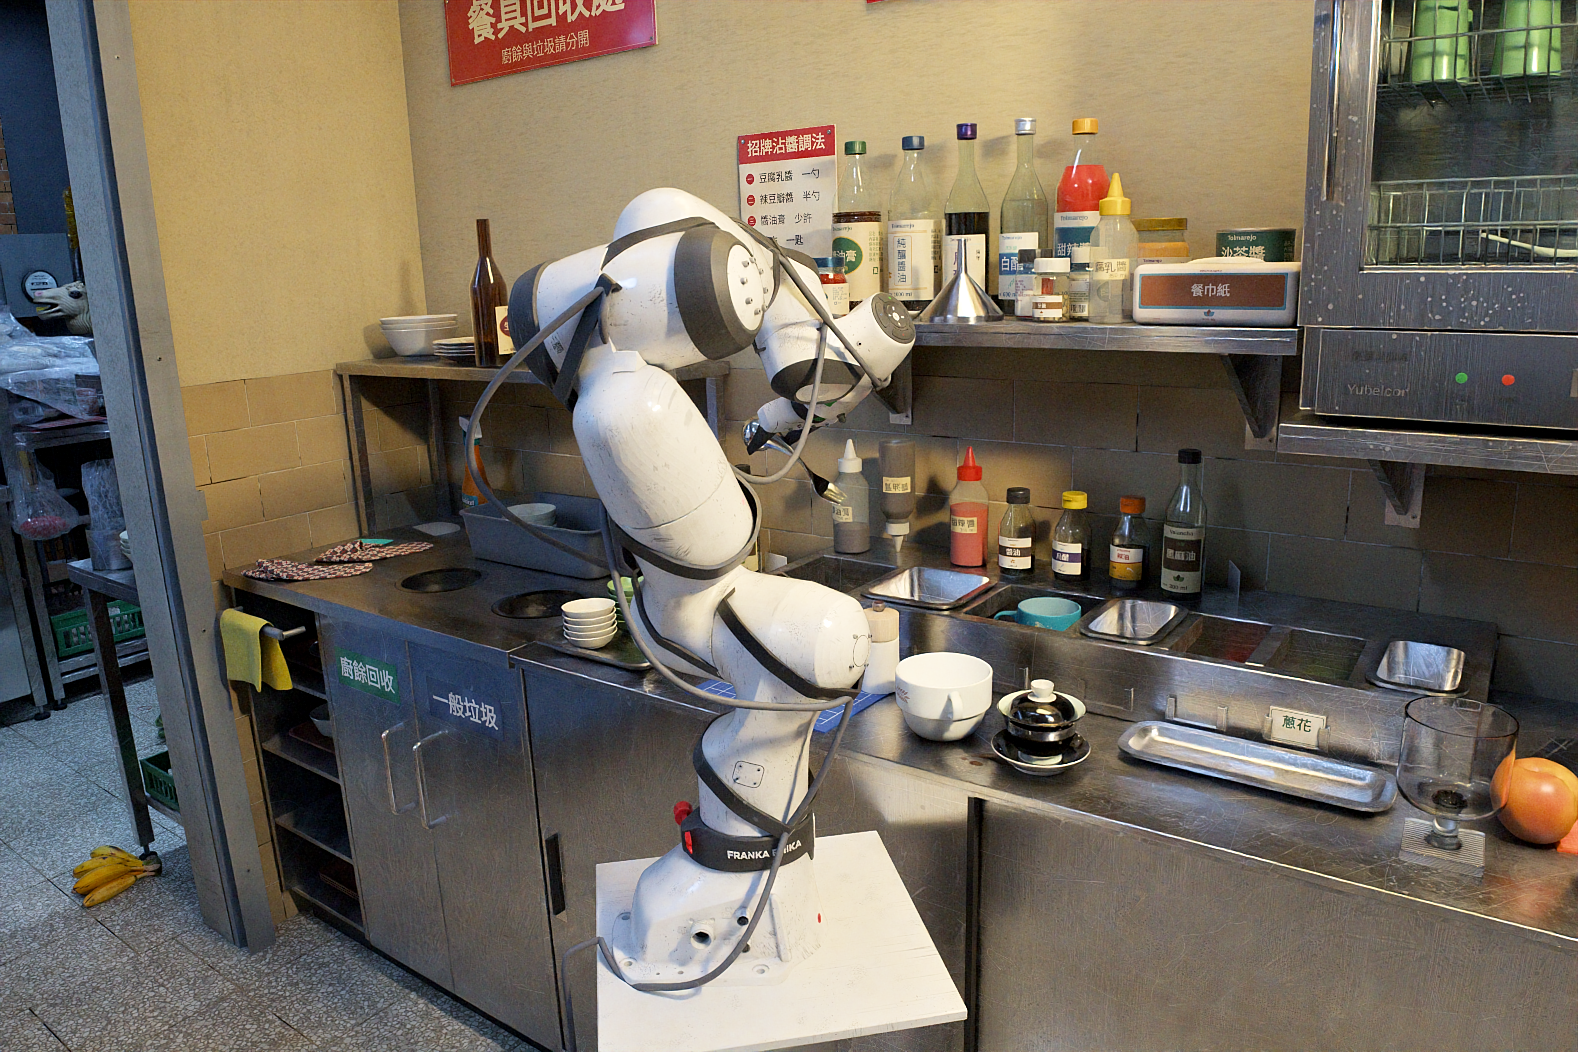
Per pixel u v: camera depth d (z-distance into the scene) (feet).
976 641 4.807
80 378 7.393
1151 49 4.901
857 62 5.792
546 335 2.788
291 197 7.398
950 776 4.042
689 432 2.804
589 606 5.628
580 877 5.580
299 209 7.457
